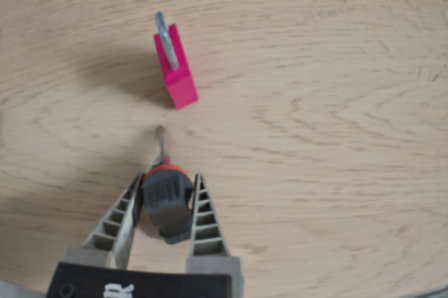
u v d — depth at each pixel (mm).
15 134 233
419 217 184
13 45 256
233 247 196
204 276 114
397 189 190
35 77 243
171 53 170
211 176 207
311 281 186
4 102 243
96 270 115
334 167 199
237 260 132
